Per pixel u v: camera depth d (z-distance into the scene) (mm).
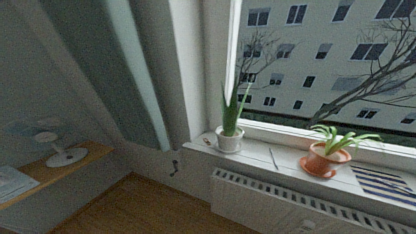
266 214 693
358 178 509
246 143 704
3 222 740
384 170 549
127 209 1115
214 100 658
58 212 953
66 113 834
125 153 1174
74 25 346
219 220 1052
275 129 650
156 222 1032
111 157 1179
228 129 558
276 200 574
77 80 754
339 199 553
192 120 643
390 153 505
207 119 781
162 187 1306
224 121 565
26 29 625
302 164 566
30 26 625
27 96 684
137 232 973
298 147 665
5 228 743
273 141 700
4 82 616
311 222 563
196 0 434
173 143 707
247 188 602
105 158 1134
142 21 385
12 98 647
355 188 471
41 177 673
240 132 625
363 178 509
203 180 919
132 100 458
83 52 394
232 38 489
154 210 1112
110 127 966
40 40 661
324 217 522
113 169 1230
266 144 698
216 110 690
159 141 554
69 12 329
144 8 388
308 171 515
